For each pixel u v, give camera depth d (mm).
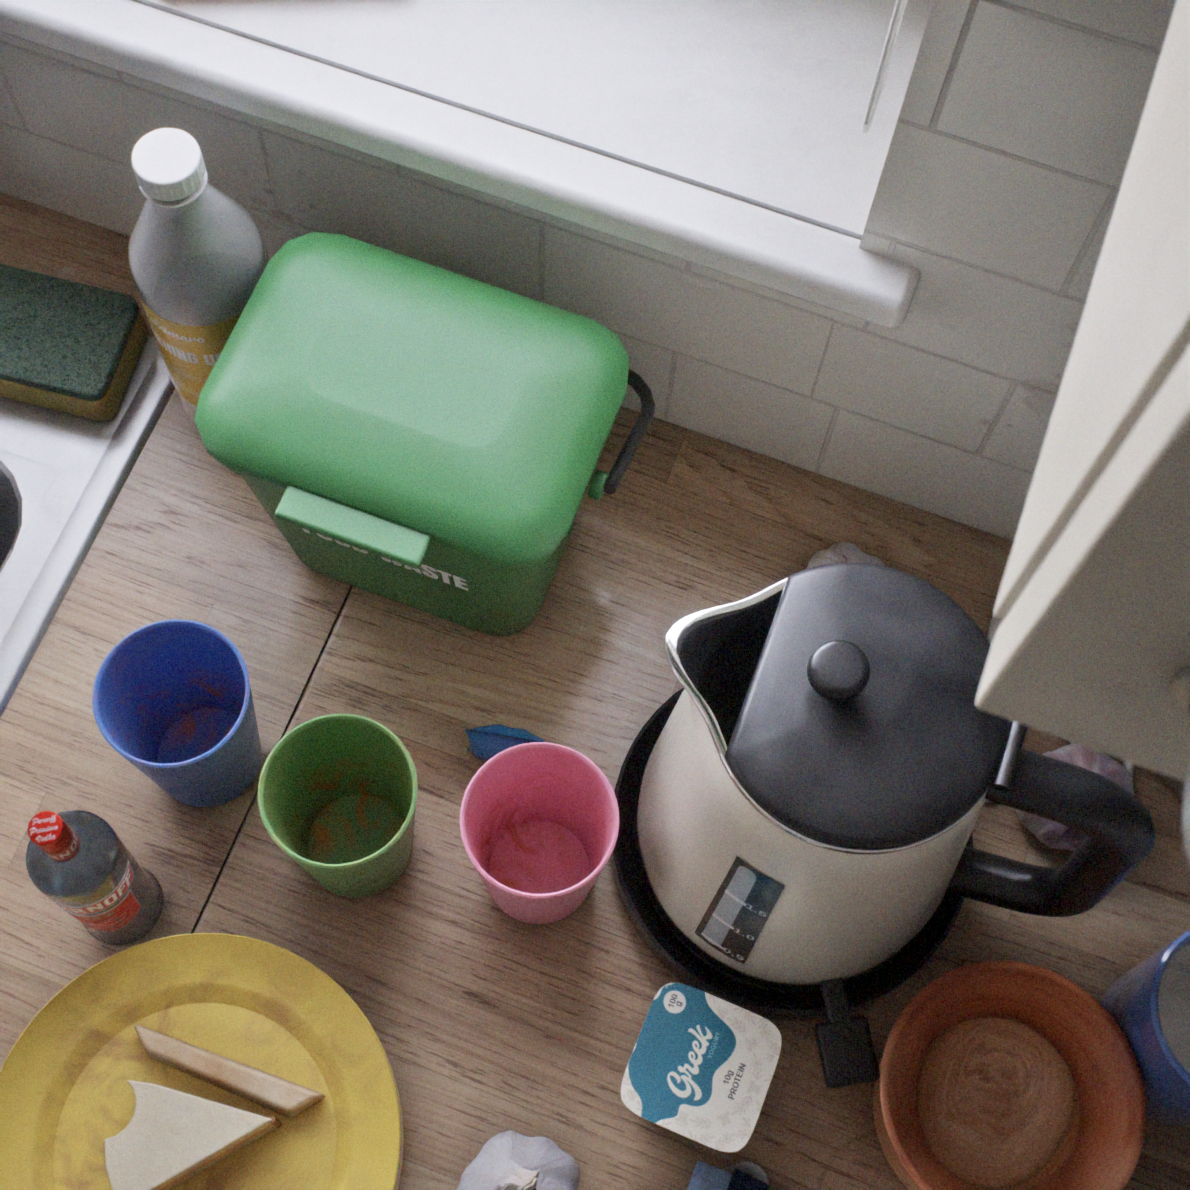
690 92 792
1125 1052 779
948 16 623
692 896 780
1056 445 333
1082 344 349
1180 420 227
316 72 790
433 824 874
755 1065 784
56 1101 793
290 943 849
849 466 936
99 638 907
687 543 938
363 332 787
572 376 783
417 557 758
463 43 798
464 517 758
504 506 757
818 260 759
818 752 661
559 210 779
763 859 695
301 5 804
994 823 883
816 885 696
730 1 812
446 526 759
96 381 926
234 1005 815
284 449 767
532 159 775
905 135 687
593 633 916
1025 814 862
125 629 909
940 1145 803
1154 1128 828
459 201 844
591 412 780
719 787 687
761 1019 793
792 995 830
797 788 658
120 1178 758
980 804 685
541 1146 782
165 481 943
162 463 947
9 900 853
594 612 921
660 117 786
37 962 842
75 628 909
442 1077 827
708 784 697
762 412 919
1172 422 231
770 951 777
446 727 894
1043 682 310
